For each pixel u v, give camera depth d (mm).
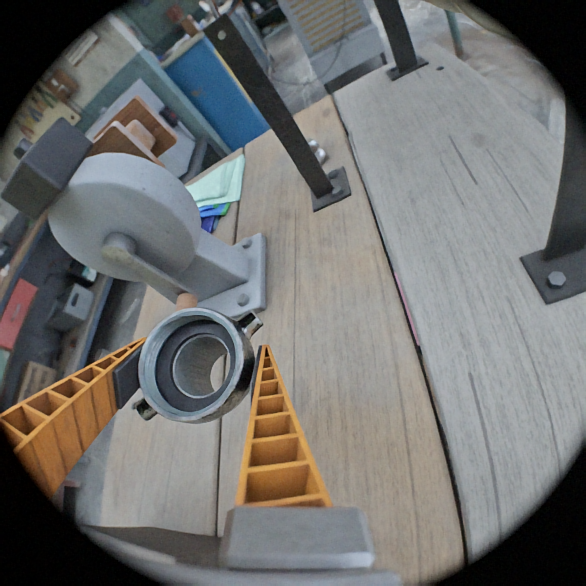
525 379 165
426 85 362
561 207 144
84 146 222
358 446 198
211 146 1933
